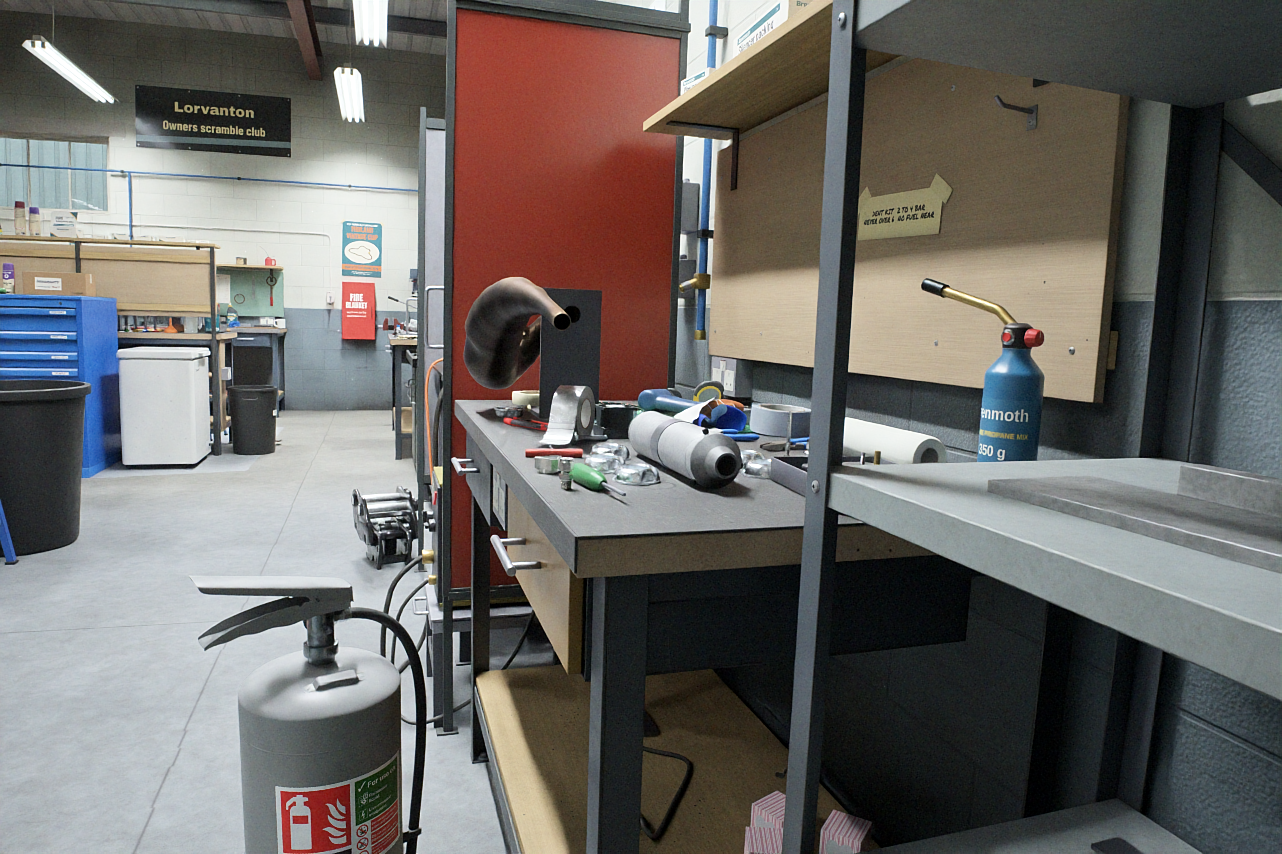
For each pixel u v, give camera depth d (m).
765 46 1.320
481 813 1.767
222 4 7.304
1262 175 0.767
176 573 3.287
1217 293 0.829
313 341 8.899
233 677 2.373
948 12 0.612
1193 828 0.850
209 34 8.204
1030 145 1.030
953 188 1.173
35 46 6.040
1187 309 0.841
